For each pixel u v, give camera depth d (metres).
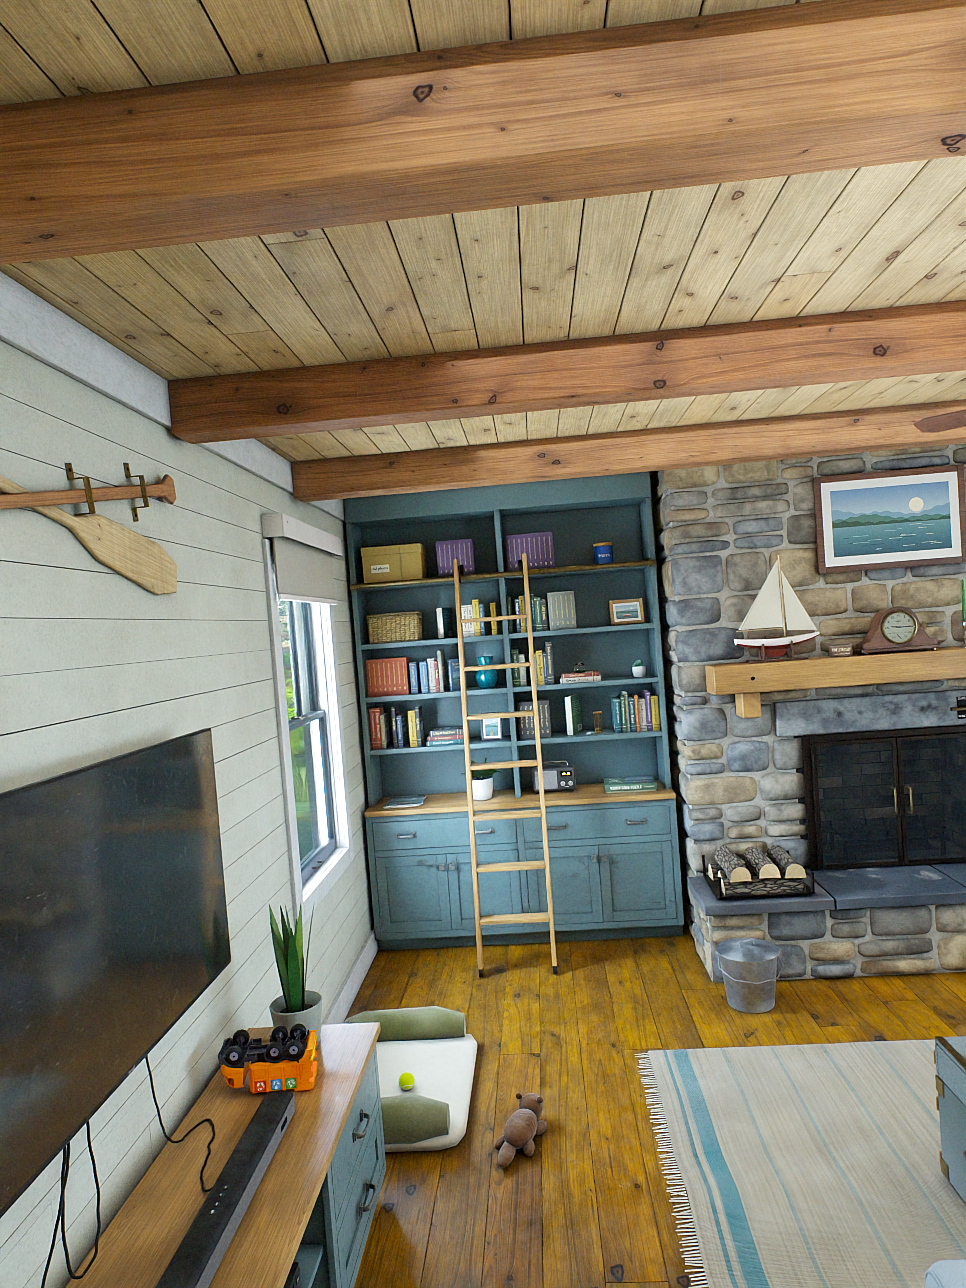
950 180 1.695
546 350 2.482
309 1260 2.100
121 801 1.900
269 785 3.291
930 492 4.389
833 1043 3.513
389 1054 3.561
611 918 4.766
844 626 4.468
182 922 2.163
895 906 4.037
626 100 1.182
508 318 2.268
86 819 1.751
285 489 3.774
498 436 3.668
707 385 2.476
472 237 1.782
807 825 4.499
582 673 4.887
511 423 3.450
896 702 4.455
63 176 1.242
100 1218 1.907
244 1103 2.357
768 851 4.448
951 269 2.163
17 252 1.354
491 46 1.192
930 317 2.403
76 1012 1.663
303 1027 2.494
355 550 4.979
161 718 2.400
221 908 2.422
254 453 3.350
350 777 4.661
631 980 4.271
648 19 1.170
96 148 1.237
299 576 3.785
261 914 3.093
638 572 5.087
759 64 1.168
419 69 1.200
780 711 4.499
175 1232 1.856
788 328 2.432
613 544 5.091
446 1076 3.351
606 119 1.185
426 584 4.905
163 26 1.113
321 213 1.304
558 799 4.771
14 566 1.770
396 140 1.206
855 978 4.099
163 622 2.460
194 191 1.229
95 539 2.072
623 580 5.095
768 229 1.852
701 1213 2.571
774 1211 2.556
